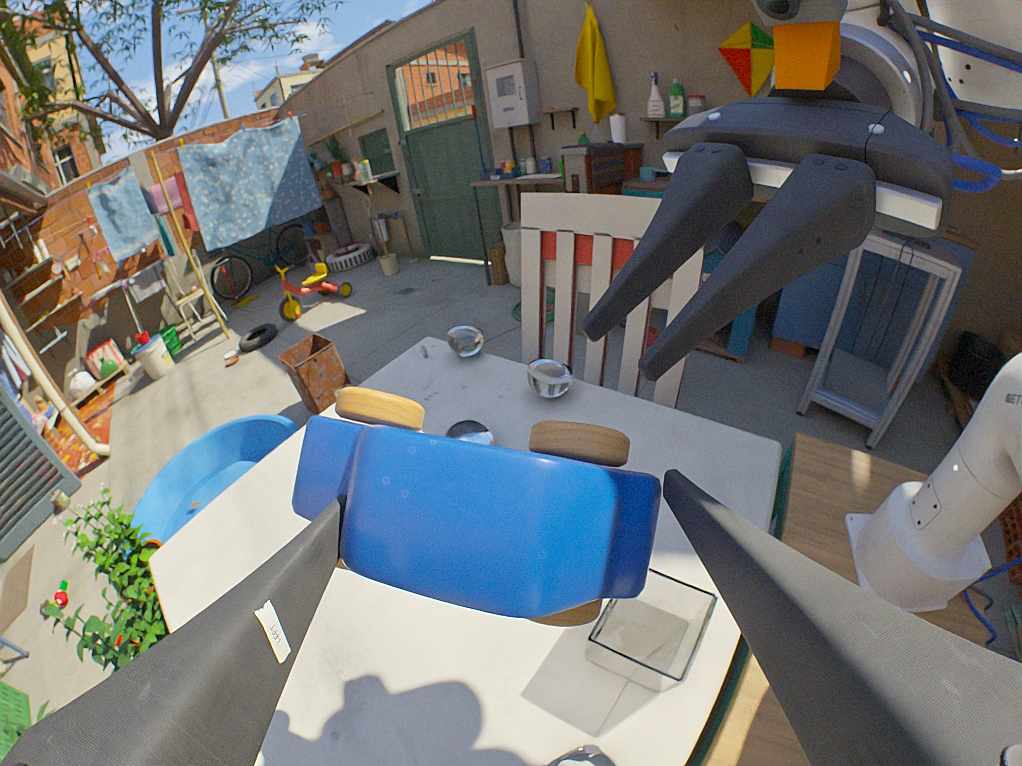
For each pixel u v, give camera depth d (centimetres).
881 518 25.6
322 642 30.0
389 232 378.1
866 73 7.7
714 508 7.2
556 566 7.4
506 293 263.9
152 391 234.6
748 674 23.2
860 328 131.2
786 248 8.6
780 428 130.8
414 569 7.3
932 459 97.8
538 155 229.8
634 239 52.5
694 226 11.9
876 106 7.2
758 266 8.9
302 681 26.4
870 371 112.7
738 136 11.2
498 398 58.6
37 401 203.1
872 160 7.2
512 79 194.0
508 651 29.0
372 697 25.7
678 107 152.8
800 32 7.8
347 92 285.5
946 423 108.5
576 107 189.2
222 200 242.6
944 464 19.5
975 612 16.8
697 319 9.6
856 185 7.2
